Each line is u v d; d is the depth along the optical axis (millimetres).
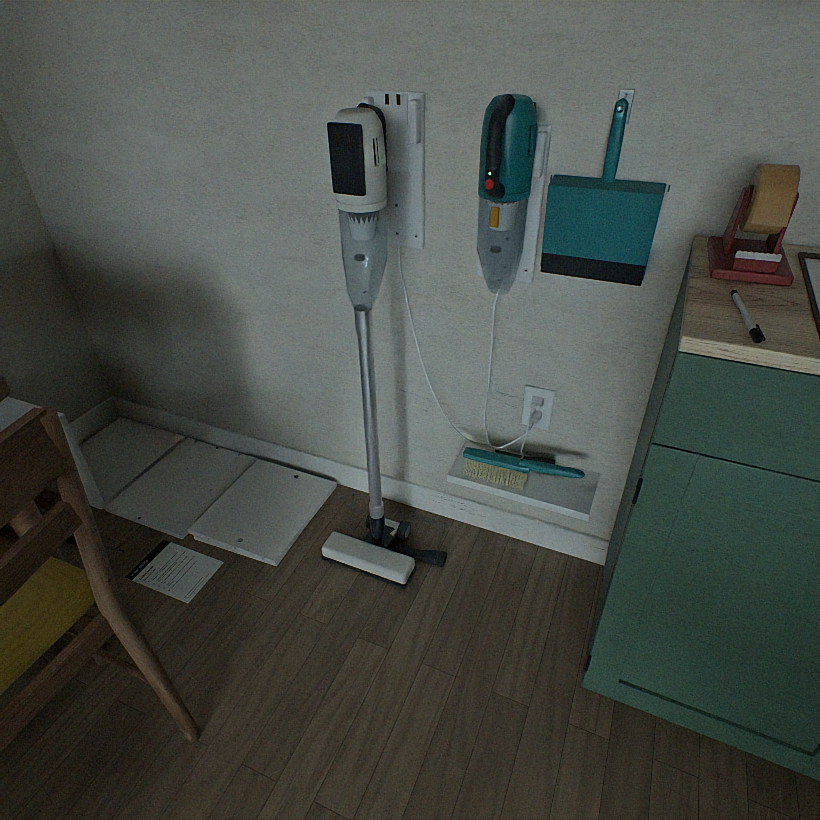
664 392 799
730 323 754
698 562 919
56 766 1176
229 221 1449
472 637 1386
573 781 1138
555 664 1330
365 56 1107
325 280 1428
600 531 1509
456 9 1006
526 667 1325
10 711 848
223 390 1818
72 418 1957
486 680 1301
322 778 1146
